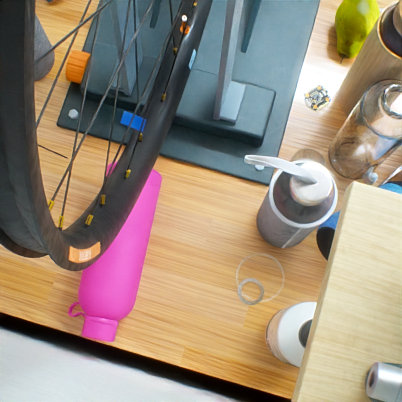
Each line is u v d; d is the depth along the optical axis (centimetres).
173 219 89.2
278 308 86.9
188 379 100.3
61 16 94.9
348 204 47.8
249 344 86.0
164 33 93.2
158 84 77.0
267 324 85.8
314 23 94.6
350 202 47.8
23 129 29.2
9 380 46.1
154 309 86.9
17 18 26.2
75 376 60.5
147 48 92.8
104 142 91.3
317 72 93.1
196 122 87.1
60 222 48.0
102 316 81.0
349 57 91.9
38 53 86.4
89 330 81.0
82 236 51.5
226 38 67.2
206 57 92.5
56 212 89.4
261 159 63.7
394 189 82.5
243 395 100.6
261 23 93.5
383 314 46.3
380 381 34.5
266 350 85.8
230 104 85.5
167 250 88.4
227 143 90.1
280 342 71.9
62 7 95.1
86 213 59.5
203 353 85.8
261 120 86.4
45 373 56.1
